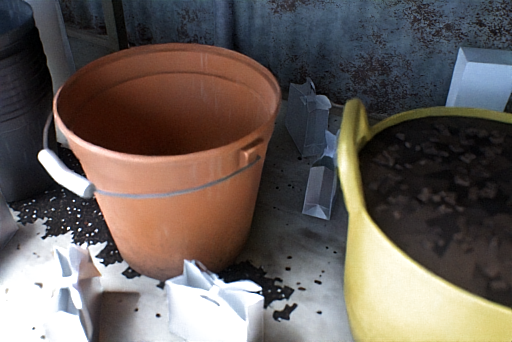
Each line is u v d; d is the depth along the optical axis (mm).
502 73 721
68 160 895
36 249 729
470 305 393
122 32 1198
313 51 1123
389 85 1091
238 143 526
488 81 731
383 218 469
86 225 769
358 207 468
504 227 460
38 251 726
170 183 530
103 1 1145
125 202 572
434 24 965
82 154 545
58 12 992
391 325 493
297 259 728
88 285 605
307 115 876
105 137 709
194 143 801
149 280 690
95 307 617
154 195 508
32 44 691
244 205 639
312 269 714
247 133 734
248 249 740
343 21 1053
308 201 788
